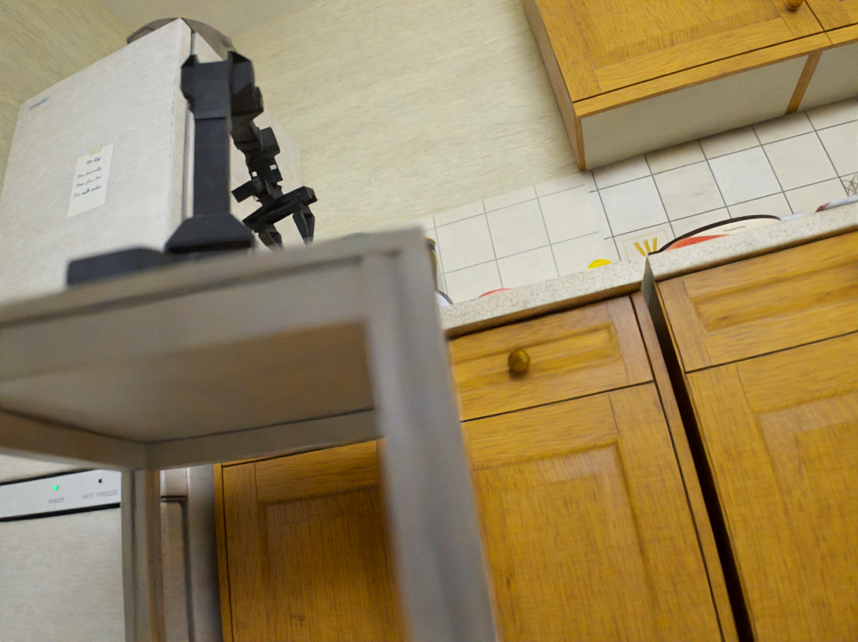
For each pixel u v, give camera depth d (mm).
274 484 928
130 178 1153
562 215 1509
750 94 1295
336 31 2036
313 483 906
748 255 777
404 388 283
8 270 1206
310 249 316
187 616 862
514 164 1616
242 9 2107
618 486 767
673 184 1435
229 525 930
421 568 251
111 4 1962
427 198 1673
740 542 674
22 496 988
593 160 1488
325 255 314
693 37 1210
